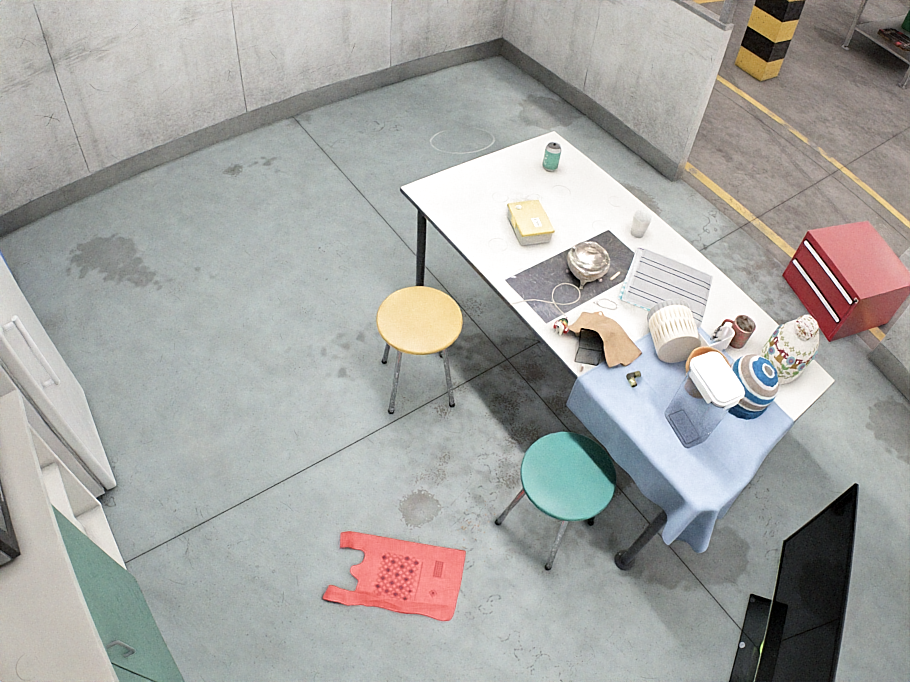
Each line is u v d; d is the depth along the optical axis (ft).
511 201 8.148
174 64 10.625
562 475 6.904
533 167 8.623
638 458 6.212
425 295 8.328
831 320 10.177
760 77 15.998
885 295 9.672
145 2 9.385
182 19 10.072
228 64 11.347
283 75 12.299
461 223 7.827
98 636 4.152
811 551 6.873
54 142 10.069
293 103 12.937
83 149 10.583
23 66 8.707
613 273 7.495
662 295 7.328
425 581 7.482
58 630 4.050
